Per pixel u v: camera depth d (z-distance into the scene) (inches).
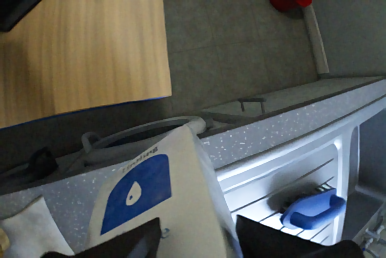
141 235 3.29
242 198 13.87
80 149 40.82
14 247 9.17
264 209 14.55
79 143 42.54
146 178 6.69
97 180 10.96
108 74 9.20
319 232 17.09
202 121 27.78
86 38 8.66
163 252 3.92
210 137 12.60
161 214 4.92
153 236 3.77
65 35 8.29
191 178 5.44
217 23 48.70
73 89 8.76
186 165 6.04
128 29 9.21
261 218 14.58
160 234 4.27
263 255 2.78
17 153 37.53
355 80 36.75
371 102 17.82
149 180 6.49
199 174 5.40
